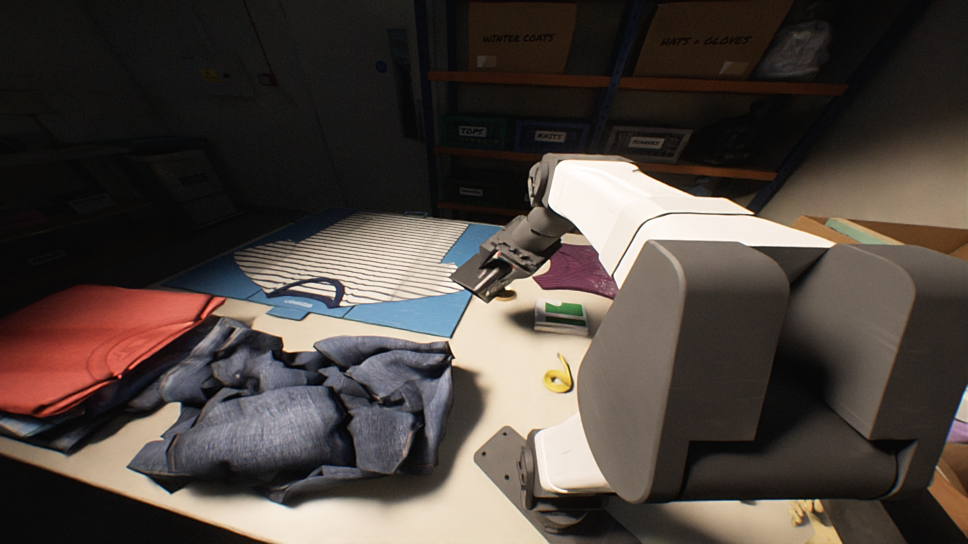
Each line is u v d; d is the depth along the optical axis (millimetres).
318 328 583
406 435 337
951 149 867
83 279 1857
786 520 342
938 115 916
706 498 92
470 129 1577
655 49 1215
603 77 1282
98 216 1879
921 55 1001
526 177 2134
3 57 1725
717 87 1225
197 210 2493
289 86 2040
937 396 85
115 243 2104
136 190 2411
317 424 334
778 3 1053
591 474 178
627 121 1756
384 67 1833
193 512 327
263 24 1809
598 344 125
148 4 1869
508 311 652
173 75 2166
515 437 404
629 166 228
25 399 355
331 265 769
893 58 1088
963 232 716
